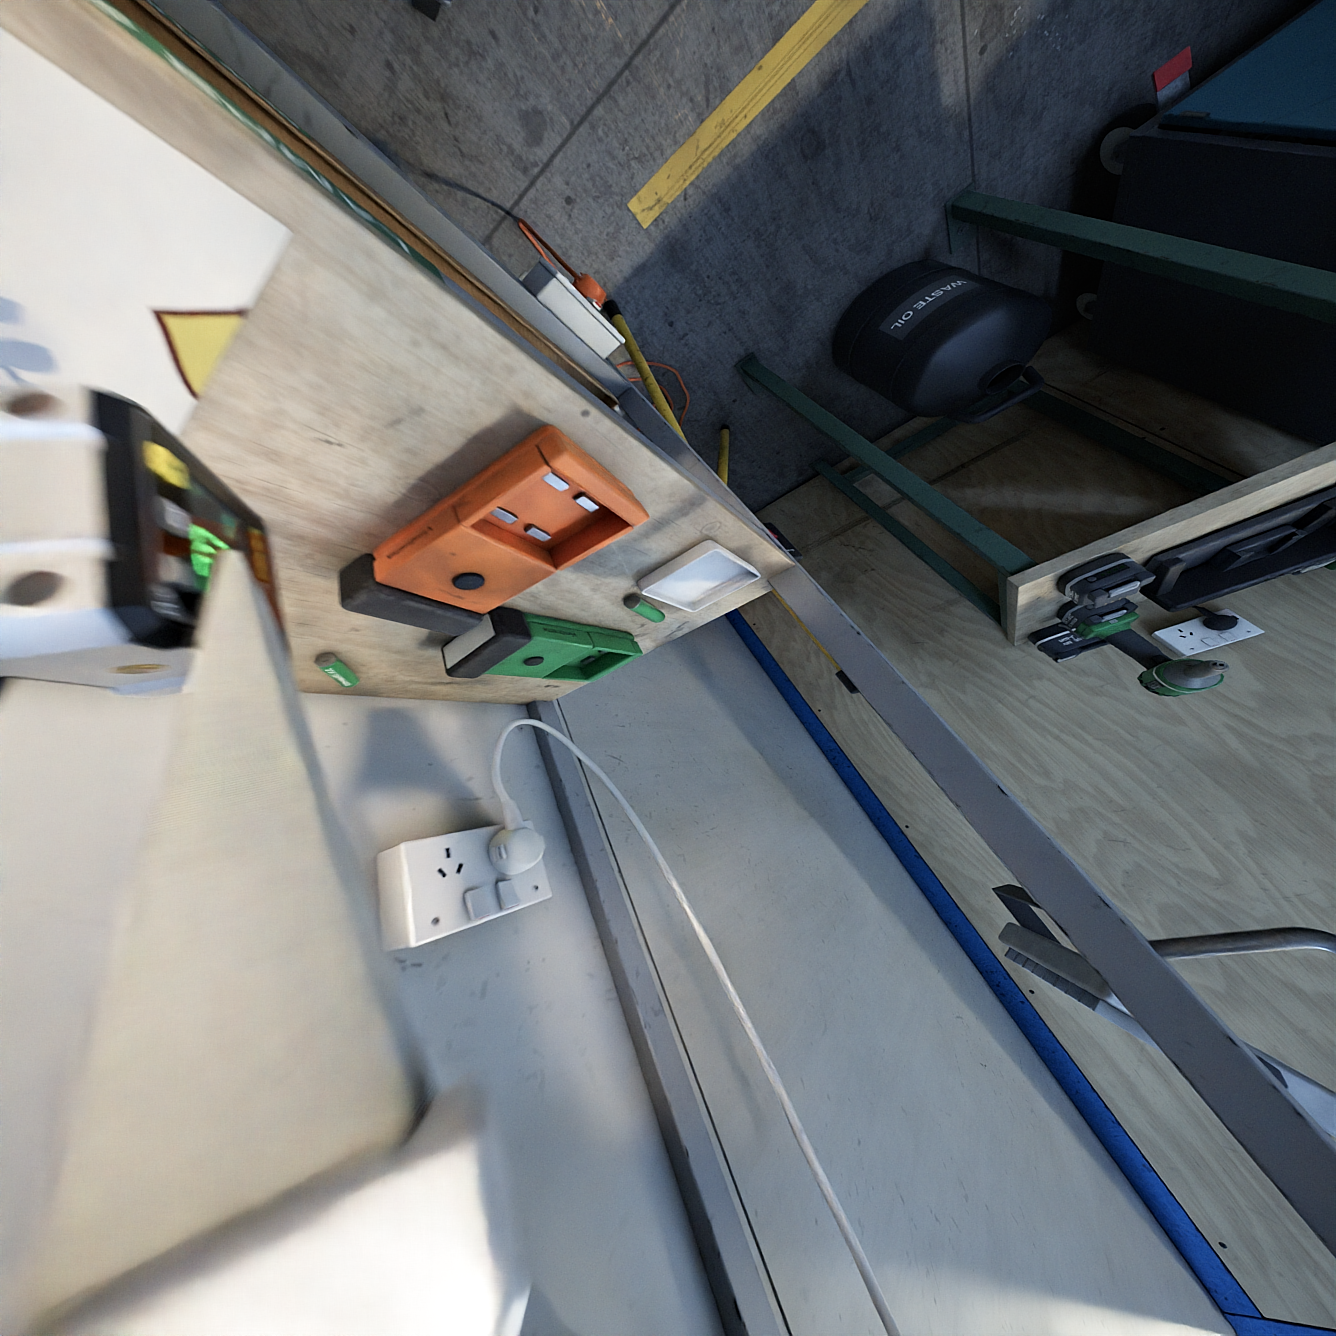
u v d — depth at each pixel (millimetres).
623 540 305
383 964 53
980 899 1029
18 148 106
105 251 124
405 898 299
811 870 804
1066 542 1118
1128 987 233
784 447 1406
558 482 225
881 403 1343
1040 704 1062
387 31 557
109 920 233
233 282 136
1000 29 695
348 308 150
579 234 789
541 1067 316
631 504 233
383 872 323
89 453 71
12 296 127
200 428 172
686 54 636
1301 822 814
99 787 263
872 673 343
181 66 120
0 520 65
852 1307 369
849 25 651
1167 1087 818
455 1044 293
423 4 520
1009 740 1076
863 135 767
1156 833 907
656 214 791
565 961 377
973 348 878
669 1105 341
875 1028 628
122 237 122
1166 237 676
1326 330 743
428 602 260
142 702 304
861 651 352
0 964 205
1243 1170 754
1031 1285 507
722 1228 310
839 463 1526
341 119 369
